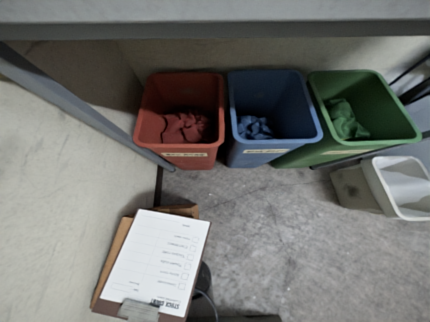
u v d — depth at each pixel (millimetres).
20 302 238
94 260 389
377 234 826
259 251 796
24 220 246
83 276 354
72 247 329
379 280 750
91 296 376
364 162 705
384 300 721
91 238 381
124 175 535
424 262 778
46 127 284
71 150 334
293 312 704
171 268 380
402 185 699
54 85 226
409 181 689
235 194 905
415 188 667
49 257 282
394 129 505
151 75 539
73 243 332
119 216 499
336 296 727
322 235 824
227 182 932
